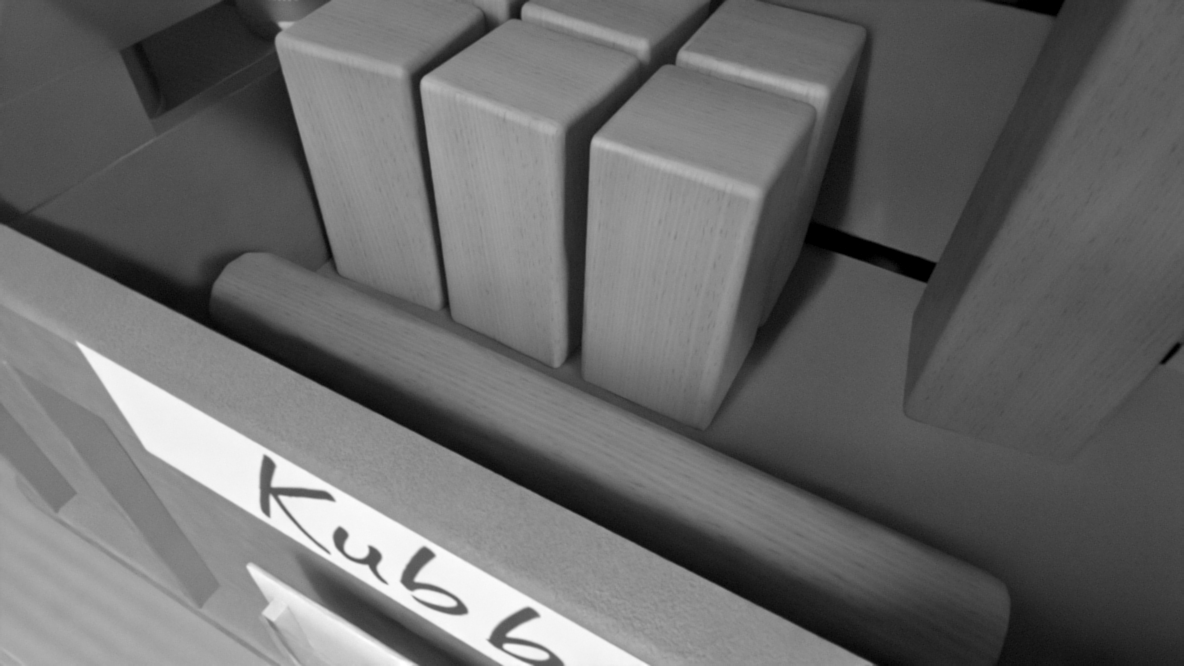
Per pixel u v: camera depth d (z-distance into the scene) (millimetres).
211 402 114
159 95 473
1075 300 251
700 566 221
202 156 287
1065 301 253
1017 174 244
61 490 262
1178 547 281
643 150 236
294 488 113
